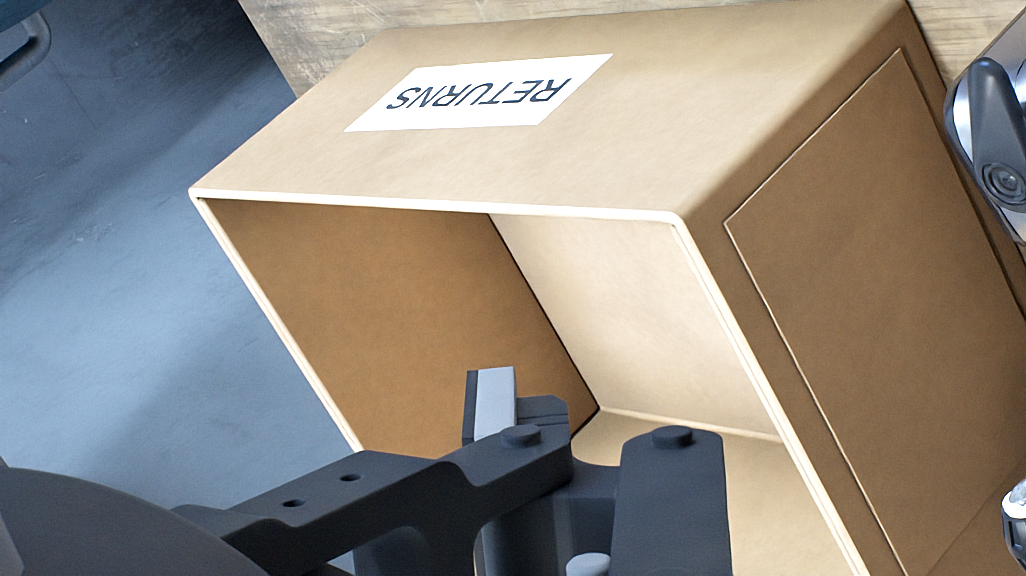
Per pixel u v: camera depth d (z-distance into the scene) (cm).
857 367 60.0
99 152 237.9
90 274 203.7
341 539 21.6
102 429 169.8
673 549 20.8
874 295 60.3
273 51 90.4
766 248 57.5
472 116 69.1
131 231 208.6
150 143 231.0
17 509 16.2
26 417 180.2
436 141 68.9
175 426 163.1
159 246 200.6
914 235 61.2
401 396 83.4
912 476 61.8
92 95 246.0
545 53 70.9
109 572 15.6
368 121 73.8
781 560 74.6
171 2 251.7
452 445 85.1
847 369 59.8
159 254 198.7
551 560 24.6
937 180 61.7
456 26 78.1
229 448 155.0
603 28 70.2
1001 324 63.9
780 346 58.2
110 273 201.0
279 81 226.8
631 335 84.0
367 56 80.4
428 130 70.2
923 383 61.8
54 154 243.5
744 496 79.1
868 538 60.9
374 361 82.5
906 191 60.9
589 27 70.9
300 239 80.1
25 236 224.7
